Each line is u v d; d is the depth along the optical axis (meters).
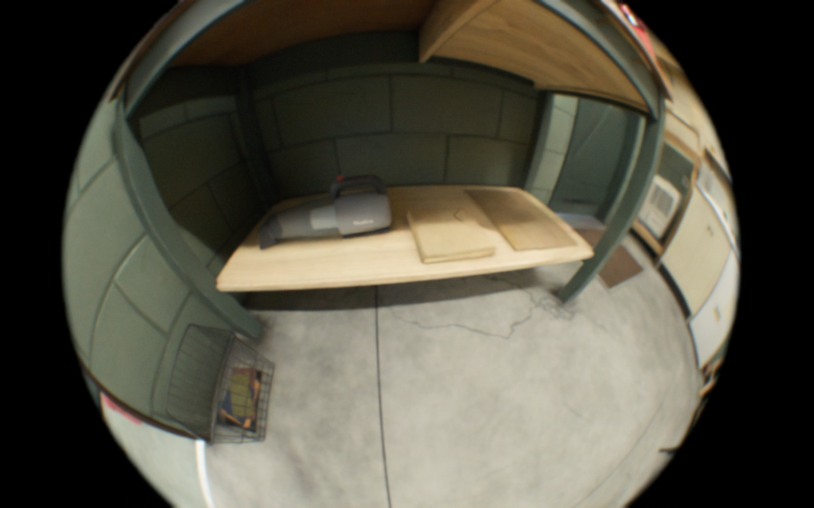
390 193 0.655
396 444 0.284
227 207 0.490
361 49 0.334
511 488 0.152
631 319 0.399
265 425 0.272
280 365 0.410
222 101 0.329
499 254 0.396
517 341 0.455
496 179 0.759
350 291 0.616
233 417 0.252
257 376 0.366
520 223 0.485
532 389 0.343
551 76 0.254
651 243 0.651
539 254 0.394
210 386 0.290
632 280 0.553
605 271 0.622
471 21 0.130
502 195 0.638
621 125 0.483
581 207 1.002
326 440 0.279
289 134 0.539
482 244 0.378
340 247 0.425
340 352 0.456
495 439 0.268
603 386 0.271
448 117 0.565
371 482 0.208
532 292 0.583
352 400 0.361
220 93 0.241
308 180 0.685
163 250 0.181
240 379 0.339
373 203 0.394
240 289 0.339
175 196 0.256
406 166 0.697
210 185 0.395
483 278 0.646
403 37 0.314
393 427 0.315
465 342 0.471
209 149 0.353
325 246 0.429
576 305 0.516
